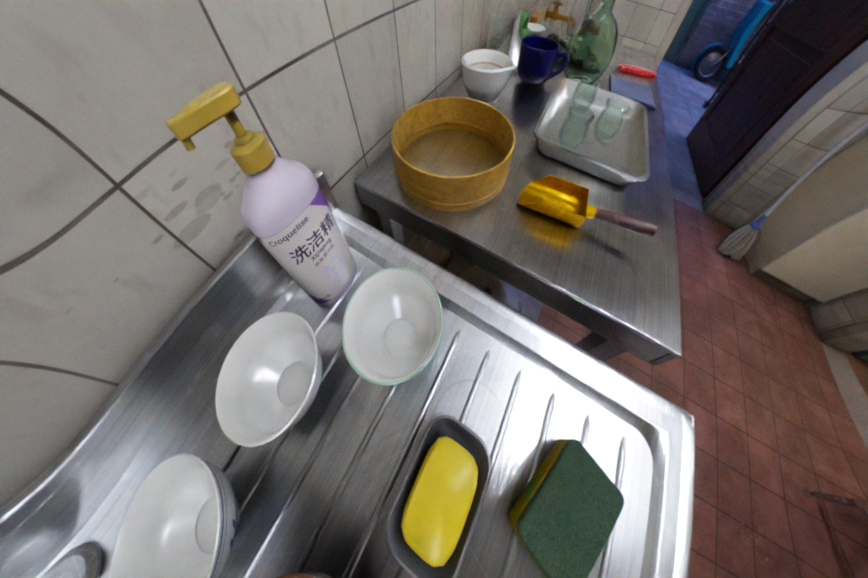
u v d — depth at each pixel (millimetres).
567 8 1329
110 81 127
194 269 227
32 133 108
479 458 206
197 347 242
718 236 1484
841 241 933
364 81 344
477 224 349
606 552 177
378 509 198
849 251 936
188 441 222
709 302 1242
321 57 270
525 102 533
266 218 174
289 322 234
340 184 380
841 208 908
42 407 140
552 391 244
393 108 427
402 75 413
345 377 255
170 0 139
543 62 512
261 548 181
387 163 426
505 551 184
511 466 214
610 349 333
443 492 176
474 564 181
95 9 112
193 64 168
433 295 237
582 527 164
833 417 901
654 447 212
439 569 169
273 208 175
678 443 208
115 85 130
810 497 765
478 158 408
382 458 219
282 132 264
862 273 954
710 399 997
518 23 574
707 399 998
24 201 112
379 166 422
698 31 2756
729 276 1323
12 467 137
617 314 276
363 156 405
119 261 165
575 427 227
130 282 177
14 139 104
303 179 191
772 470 829
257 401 219
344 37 286
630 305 281
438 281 304
